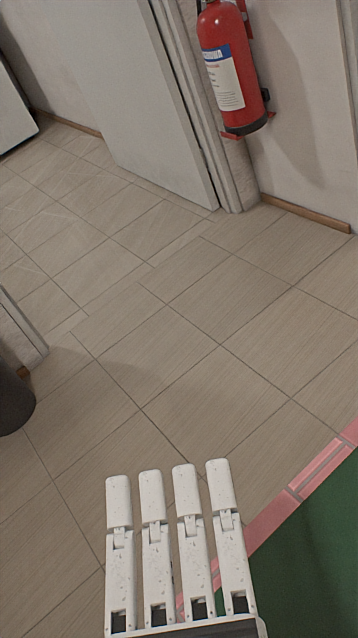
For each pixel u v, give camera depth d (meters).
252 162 2.147
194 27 1.779
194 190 2.331
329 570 0.436
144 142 2.462
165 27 1.785
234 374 1.630
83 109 3.365
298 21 1.499
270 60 1.690
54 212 2.873
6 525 1.528
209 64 1.663
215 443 1.477
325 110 1.630
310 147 1.796
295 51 1.579
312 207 2.005
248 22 1.658
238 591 0.263
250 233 2.117
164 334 1.870
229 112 1.748
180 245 2.229
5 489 1.623
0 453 1.738
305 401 1.472
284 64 1.650
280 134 1.884
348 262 1.805
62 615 1.286
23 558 1.433
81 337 2.021
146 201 2.603
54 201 2.971
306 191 1.972
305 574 0.440
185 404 1.613
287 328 1.688
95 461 1.578
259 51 1.705
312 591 0.429
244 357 1.664
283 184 2.065
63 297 2.257
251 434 1.458
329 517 0.465
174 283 2.059
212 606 0.259
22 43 3.522
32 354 1.959
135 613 0.267
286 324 1.701
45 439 1.711
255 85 1.708
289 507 0.484
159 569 0.275
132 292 2.113
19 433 1.773
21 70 3.916
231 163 2.097
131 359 1.838
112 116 2.592
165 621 0.258
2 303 1.825
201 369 1.692
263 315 1.766
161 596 0.265
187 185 2.360
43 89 3.774
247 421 1.492
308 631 0.411
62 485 1.558
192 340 1.799
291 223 2.070
